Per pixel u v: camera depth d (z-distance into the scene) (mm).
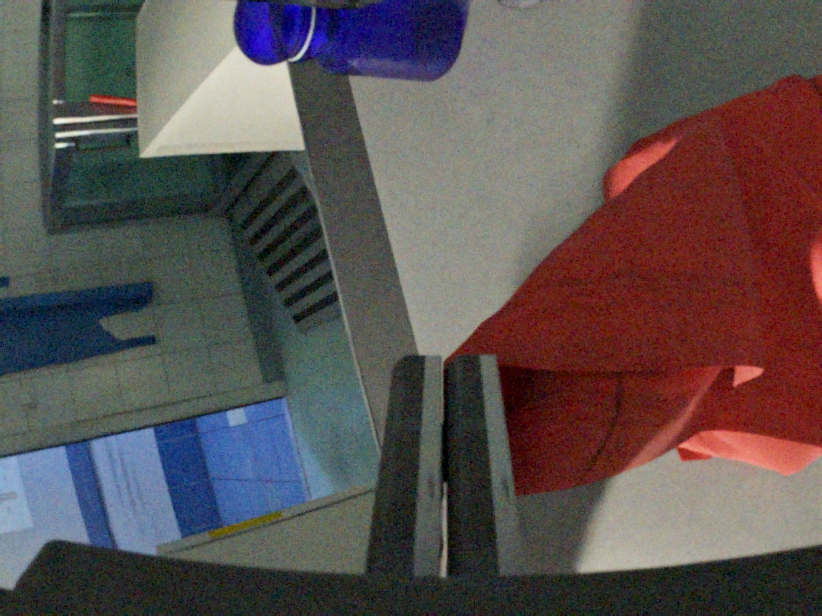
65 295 2081
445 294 421
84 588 53
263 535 1439
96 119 1479
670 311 152
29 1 2302
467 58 369
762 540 252
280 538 1431
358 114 475
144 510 3683
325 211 538
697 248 165
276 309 2628
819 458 227
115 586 54
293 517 1536
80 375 2179
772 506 247
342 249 523
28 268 2139
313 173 550
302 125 555
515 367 153
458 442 93
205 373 2470
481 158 374
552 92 321
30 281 2135
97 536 3444
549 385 138
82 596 52
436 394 104
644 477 308
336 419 2326
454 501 82
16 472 3263
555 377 141
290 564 1334
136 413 2268
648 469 305
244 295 2650
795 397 218
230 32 769
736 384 216
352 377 2180
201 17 863
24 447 1983
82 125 1458
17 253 2123
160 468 3816
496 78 353
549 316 141
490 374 110
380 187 464
